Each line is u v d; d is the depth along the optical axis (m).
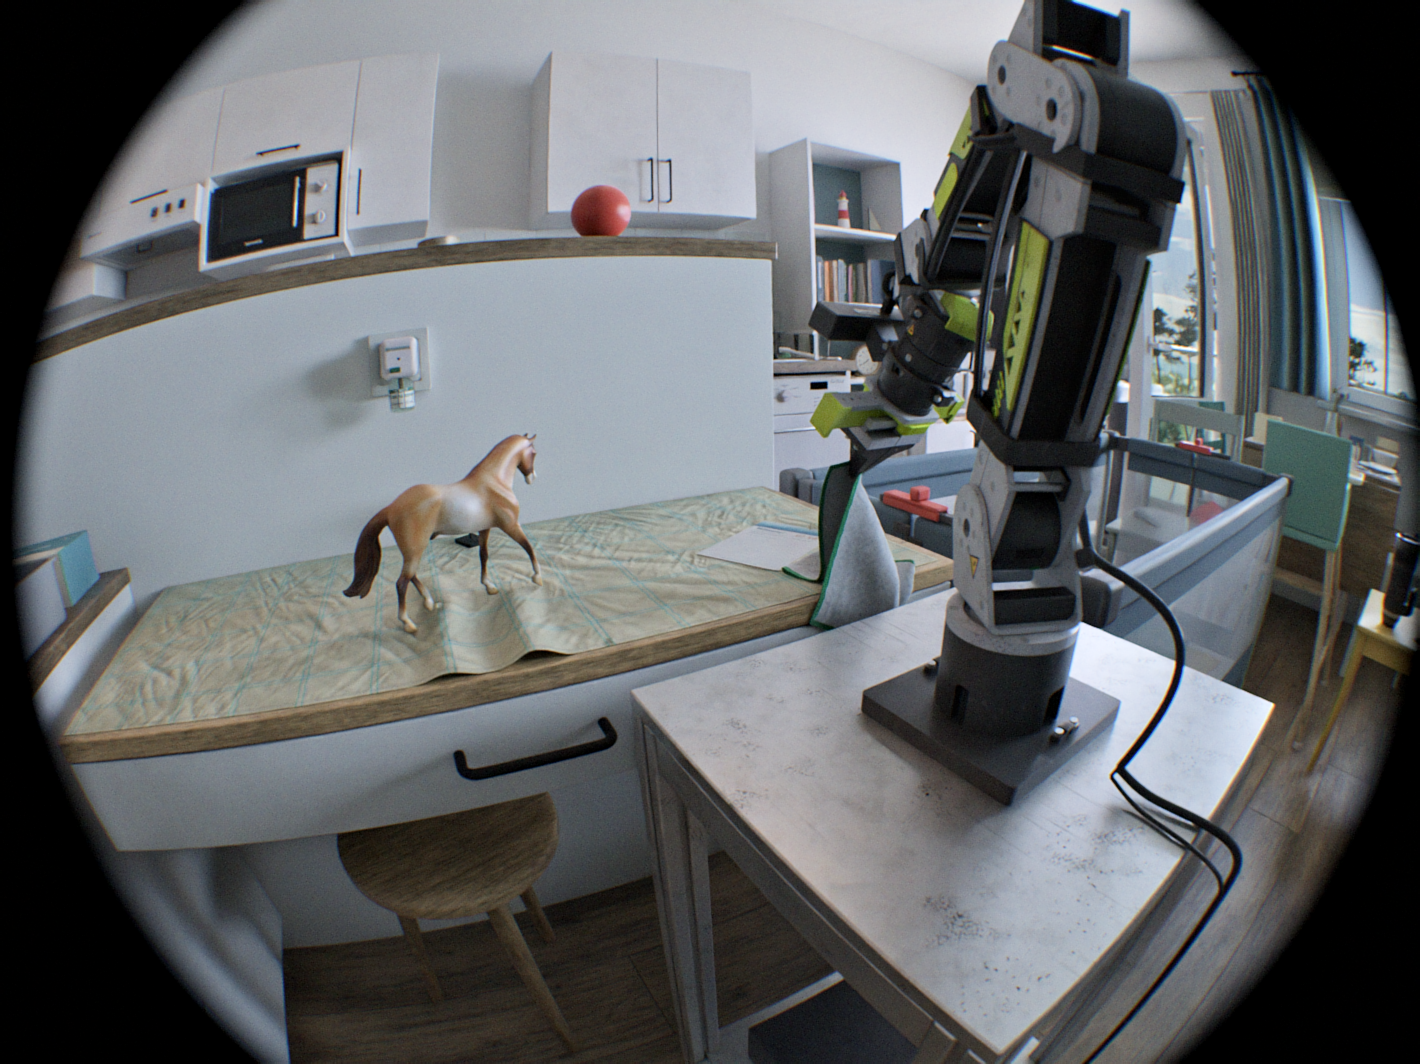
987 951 0.223
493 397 0.806
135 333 0.524
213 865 0.607
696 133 2.035
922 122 2.853
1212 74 1.701
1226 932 0.719
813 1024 0.590
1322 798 0.932
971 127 0.306
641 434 0.919
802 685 0.473
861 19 2.324
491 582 0.655
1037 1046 0.528
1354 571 1.316
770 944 0.969
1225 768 0.302
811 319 0.549
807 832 0.320
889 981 0.234
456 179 1.979
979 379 0.345
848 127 2.665
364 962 0.827
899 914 0.256
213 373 0.605
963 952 0.226
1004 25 2.114
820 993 0.638
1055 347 0.320
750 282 0.936
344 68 1.384
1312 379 1.765
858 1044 0.551
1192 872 0.381
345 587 0.638
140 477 0.574
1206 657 0.964
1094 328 0.299
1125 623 0.669
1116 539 1.776
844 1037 0.564
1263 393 1.994
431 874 0.604
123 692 0.369
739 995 0.857
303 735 0.399
